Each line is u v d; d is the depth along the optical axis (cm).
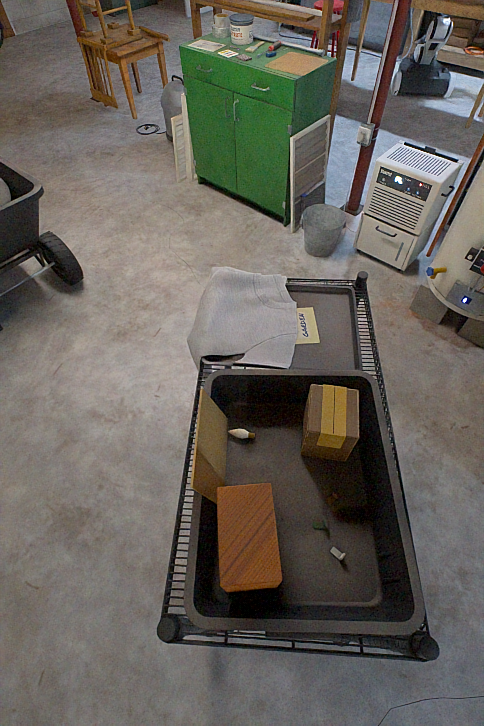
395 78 388.9
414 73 375.7
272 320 104.4
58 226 274.8
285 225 268.6
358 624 57.2
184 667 129.3
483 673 127.0
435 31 345.8
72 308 227.4
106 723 121.5
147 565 147.4
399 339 209.5
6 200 190.9
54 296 233.5
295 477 79.7
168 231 269.2
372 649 131.2
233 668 128.9
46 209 287.4
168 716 122.2
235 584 52.3
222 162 268.0
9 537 154.1
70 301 230.8
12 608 140.0
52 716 122.7
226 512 57.8
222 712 122.5
